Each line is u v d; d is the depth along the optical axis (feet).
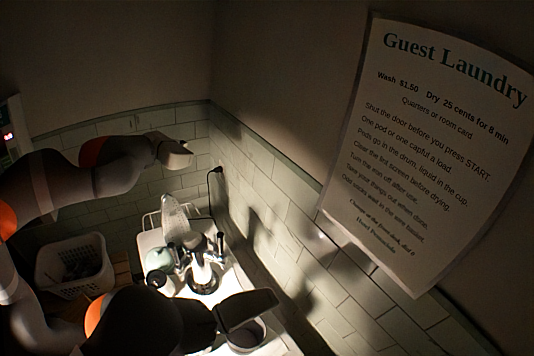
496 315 0.445
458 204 0.710
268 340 1.752
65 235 2.658
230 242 3.995
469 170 0.639
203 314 0.853
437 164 0.786
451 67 0.585
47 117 1.698
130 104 2.511
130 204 3.353
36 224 1.849
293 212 1.968
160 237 2.664
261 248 2.793
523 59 0.254
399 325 1.078
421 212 0.903
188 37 2.432
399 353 1.052
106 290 2.710
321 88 1.355
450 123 0.680
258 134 2.207
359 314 1.436
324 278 1.769
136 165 1.351
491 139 0.513
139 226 3.719
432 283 0.851
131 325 0.485
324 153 1.495
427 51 0.656
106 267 2.670
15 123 1.153
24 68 1.060
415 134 0.858
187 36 2.414
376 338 1.276
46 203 0.774
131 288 0.631
